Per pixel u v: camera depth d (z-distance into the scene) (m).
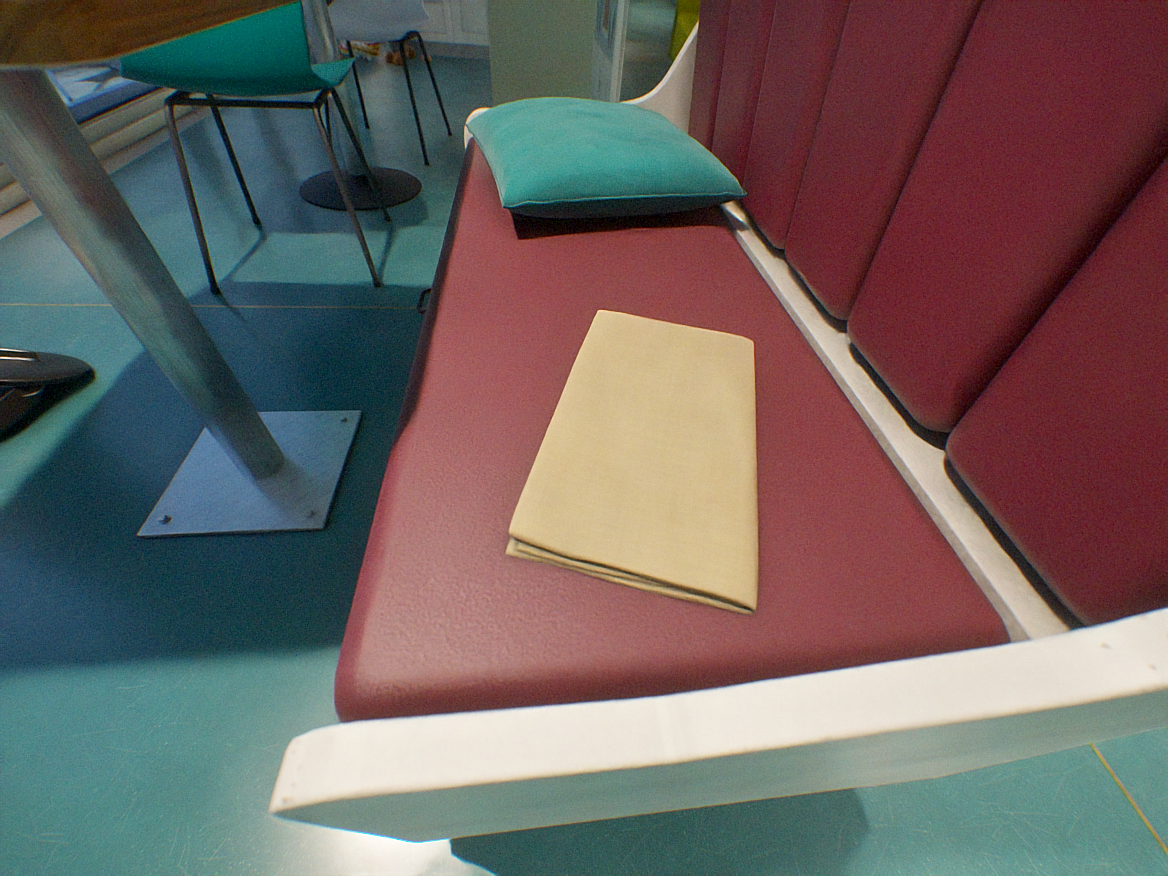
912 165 0.437
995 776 0.655
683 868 0.566
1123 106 0.261
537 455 0.384
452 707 0.275
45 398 1.003
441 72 3.470
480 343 0.499
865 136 0.470
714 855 0.576
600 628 0.302
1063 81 0.288
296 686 0.667
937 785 0.643
